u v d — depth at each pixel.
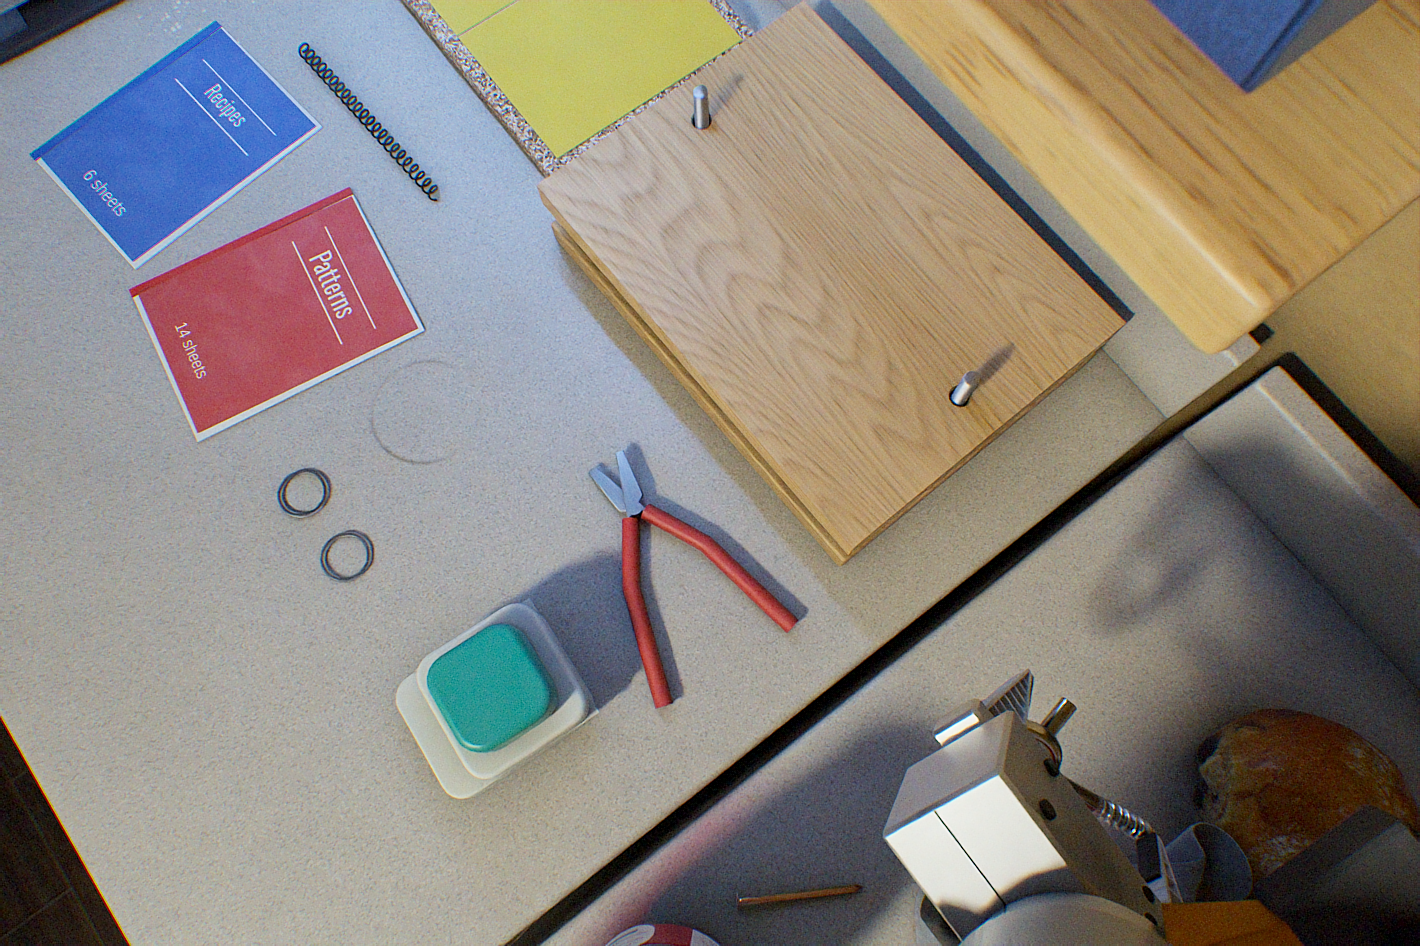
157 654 0.507
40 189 0.576
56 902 1.318
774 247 0.508
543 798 0.490
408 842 0.484
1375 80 0.145
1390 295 0.417
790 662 0.508
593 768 0.494
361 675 0.505
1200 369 0.492
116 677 0.503
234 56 0.600
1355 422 0.479
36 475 0.531
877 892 0.480
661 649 0.510
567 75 0.585
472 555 0.522
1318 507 0.482
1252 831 0.448
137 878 0.479
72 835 0.484
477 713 0.446
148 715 0.499
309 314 0.555
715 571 0.520
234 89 0.593
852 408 0.486
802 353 0.493
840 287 0.503
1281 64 0.141
